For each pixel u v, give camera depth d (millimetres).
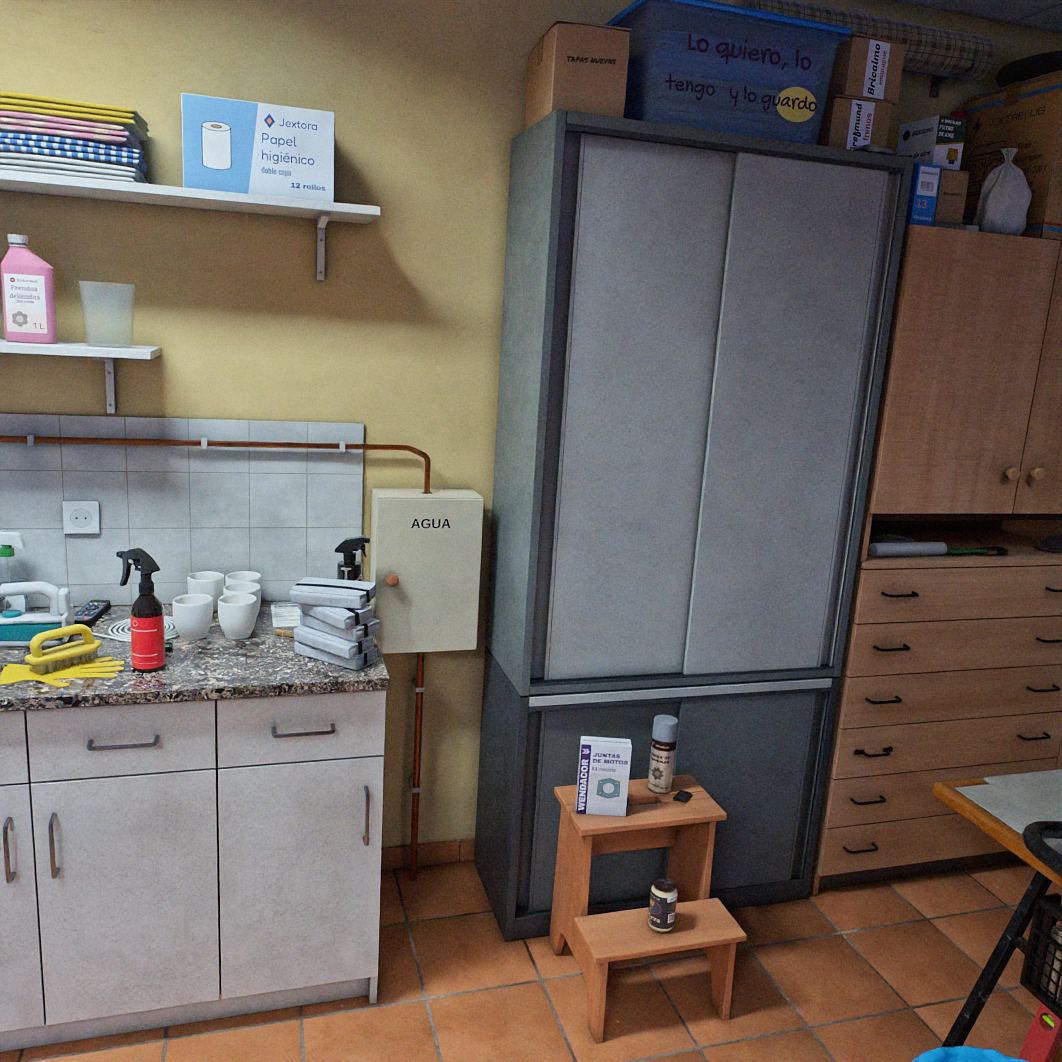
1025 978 1757
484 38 2354
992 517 2722
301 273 2356
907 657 2683
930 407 2507
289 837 2076
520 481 2343
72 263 2201
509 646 2453
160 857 1999
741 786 2632
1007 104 2617
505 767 2499
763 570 2487
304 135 2078
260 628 2299
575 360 2218
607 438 2288
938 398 2508
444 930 2549
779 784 2671
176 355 2314
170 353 2309
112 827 1953
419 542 2462
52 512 2305
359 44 2274
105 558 2366
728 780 2614
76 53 2108
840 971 2484
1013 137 2599
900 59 2351
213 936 2077
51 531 2314
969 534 3059
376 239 2390
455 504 2467
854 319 2393
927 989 2436
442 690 2735
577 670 2413
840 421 2451
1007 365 2550
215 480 2401
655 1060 2140
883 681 2678
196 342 2321
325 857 2113
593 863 2568
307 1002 2242
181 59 2171
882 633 2636
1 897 1919
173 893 2026
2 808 1879
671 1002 2331
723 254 2266
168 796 1973
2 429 2230
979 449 2587
